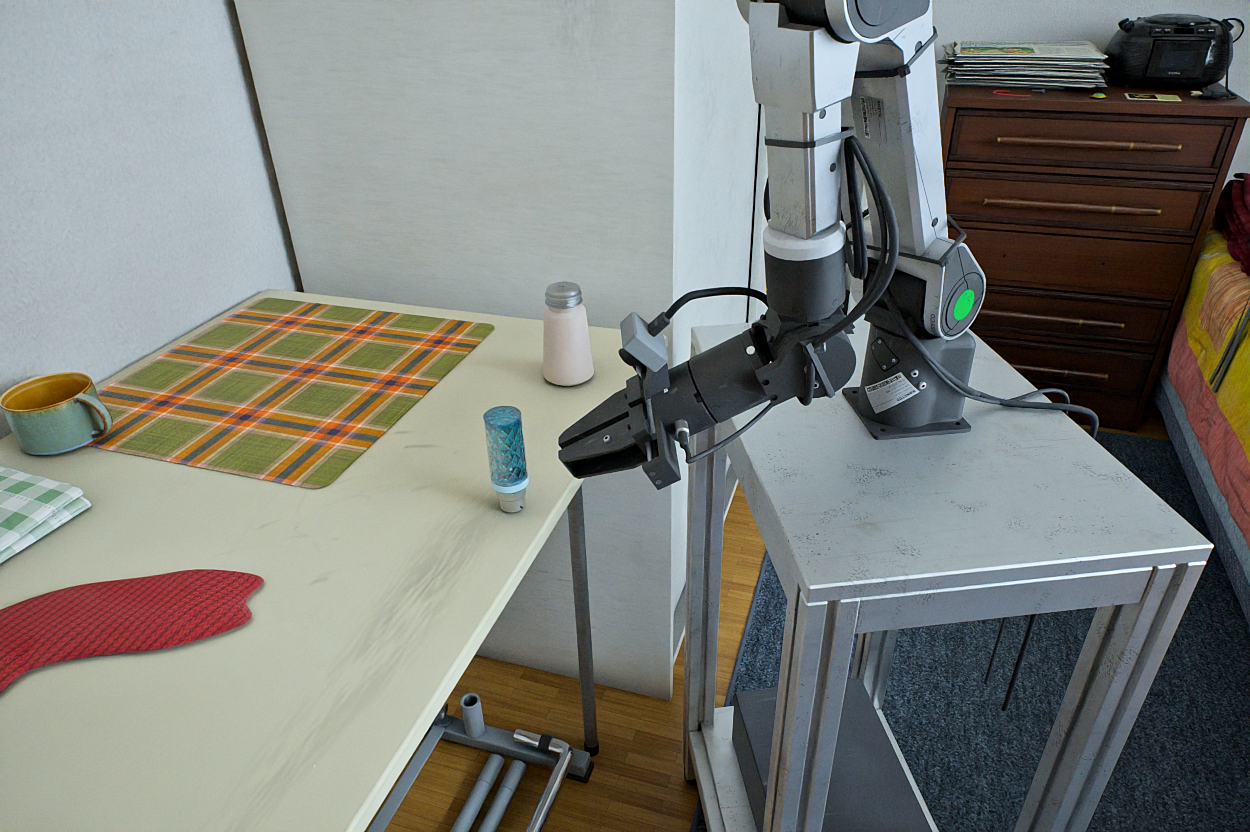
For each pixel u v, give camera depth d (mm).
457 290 1169
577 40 945
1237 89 2107
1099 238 1987
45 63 855
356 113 1078
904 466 697
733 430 769
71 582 662
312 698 558
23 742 532
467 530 708
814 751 678
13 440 849
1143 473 2029
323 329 1061
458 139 1052
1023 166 1957
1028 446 719
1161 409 2110
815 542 615
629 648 1437
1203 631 1585
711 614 1129
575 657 1494
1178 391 1876
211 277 1106
